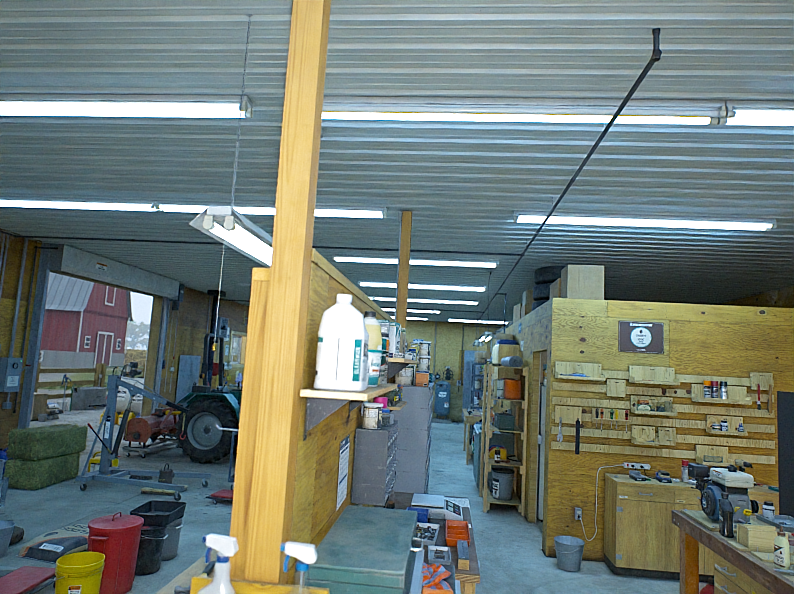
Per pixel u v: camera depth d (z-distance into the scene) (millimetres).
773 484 5399
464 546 2741
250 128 3832
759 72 2770
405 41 2699
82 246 8695
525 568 5159
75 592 3664
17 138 4273
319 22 1688
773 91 2956
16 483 6876
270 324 1589
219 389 9765
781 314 5579
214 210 2331
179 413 9951
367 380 1920
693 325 5646
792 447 4292
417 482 4107
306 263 1642
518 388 7337
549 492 5585
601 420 5583
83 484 6996
